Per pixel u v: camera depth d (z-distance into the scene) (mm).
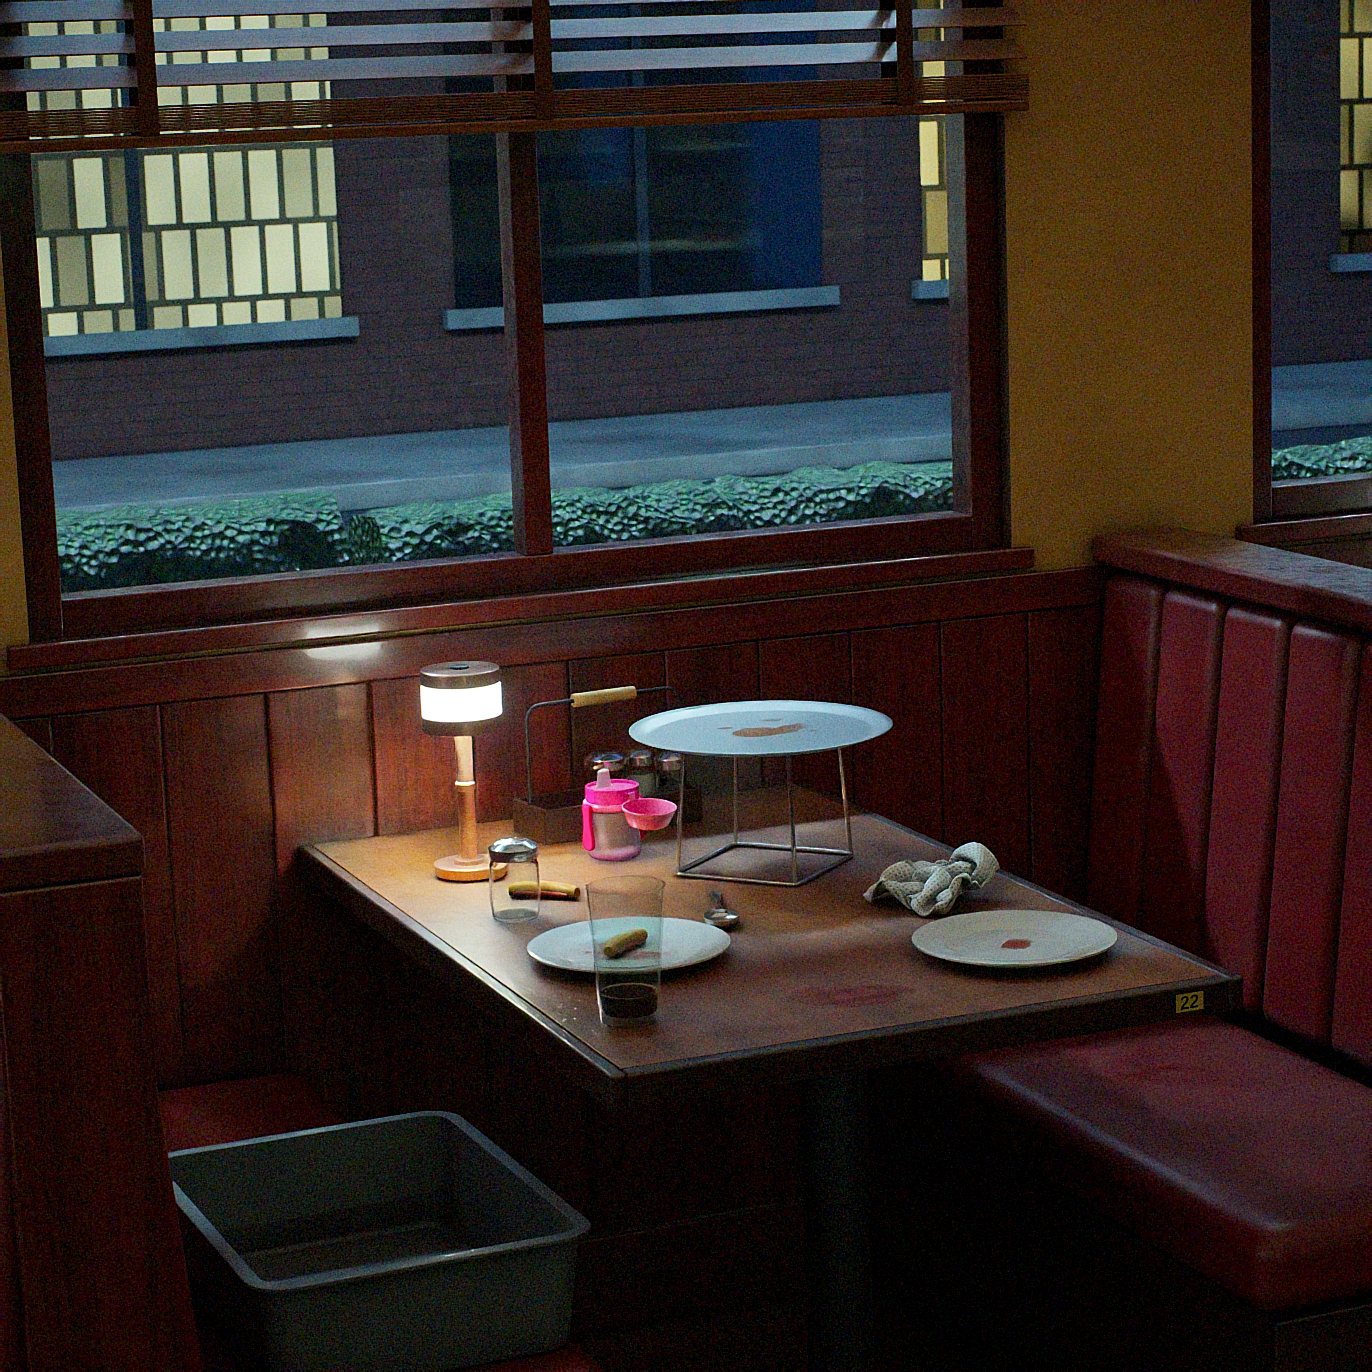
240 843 4261
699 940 3708
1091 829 4725
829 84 4353
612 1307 4578
